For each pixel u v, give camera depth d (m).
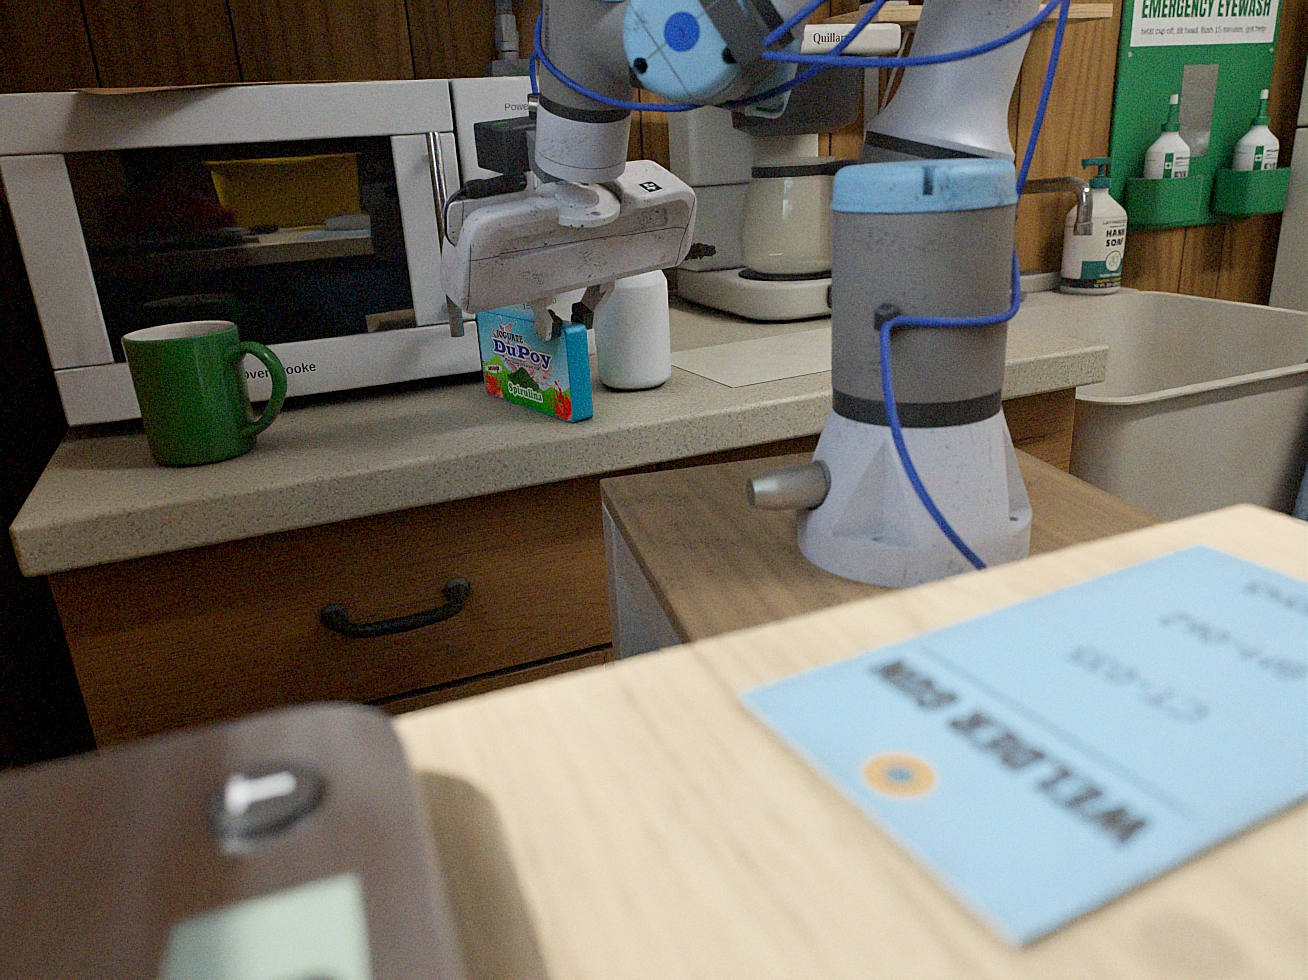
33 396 1.080
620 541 0.650
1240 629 0.227
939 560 0.496
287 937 0.132
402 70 1.216
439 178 0.811
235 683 0.743
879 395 0.496
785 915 0.155
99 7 1.082
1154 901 0.154
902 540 0.504
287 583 0.736
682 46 0.477
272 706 0.759
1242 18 1.678
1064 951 0.146
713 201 1.232
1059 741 0.190
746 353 0.989
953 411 0.490
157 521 0.659
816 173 1.120
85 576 0.680
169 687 0.725
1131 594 0.246
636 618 0.693
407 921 0.134
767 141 1.236
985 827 0.168
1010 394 0.911
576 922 0.156
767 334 1.080
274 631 0.743
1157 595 0.245
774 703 0.209
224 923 0.135
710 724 0.207
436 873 0.144
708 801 0.183
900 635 0.238
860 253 0.481
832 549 0.521
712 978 0.144
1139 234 1.749
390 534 0.755
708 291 1.230
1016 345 0.959
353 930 0.133
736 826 0.176
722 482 0.672
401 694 0.809
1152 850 0.161
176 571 0.702
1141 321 1.626
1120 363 1.645
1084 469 1.072
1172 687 0.206
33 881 0.146
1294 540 0.277
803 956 0.147
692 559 0.553
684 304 1.303
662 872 0.166
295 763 0.166
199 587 0.712
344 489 0.701
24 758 0.815
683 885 0.163
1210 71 1.684
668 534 0.590
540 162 0.665
